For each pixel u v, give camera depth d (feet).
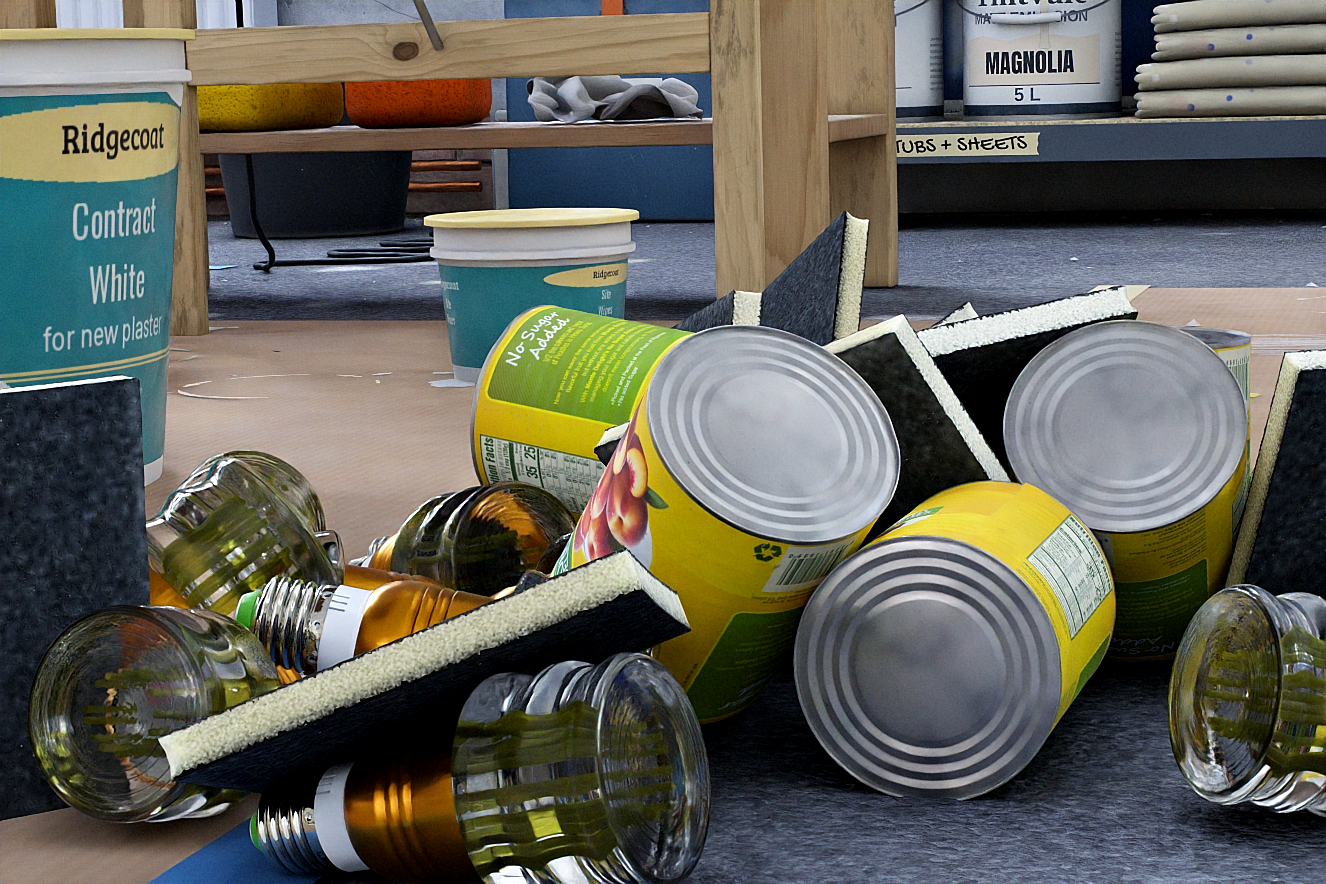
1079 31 10.687
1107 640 2.720
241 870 2.299
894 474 2.531
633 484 2.508
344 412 5.440
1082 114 10.736
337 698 2.101
